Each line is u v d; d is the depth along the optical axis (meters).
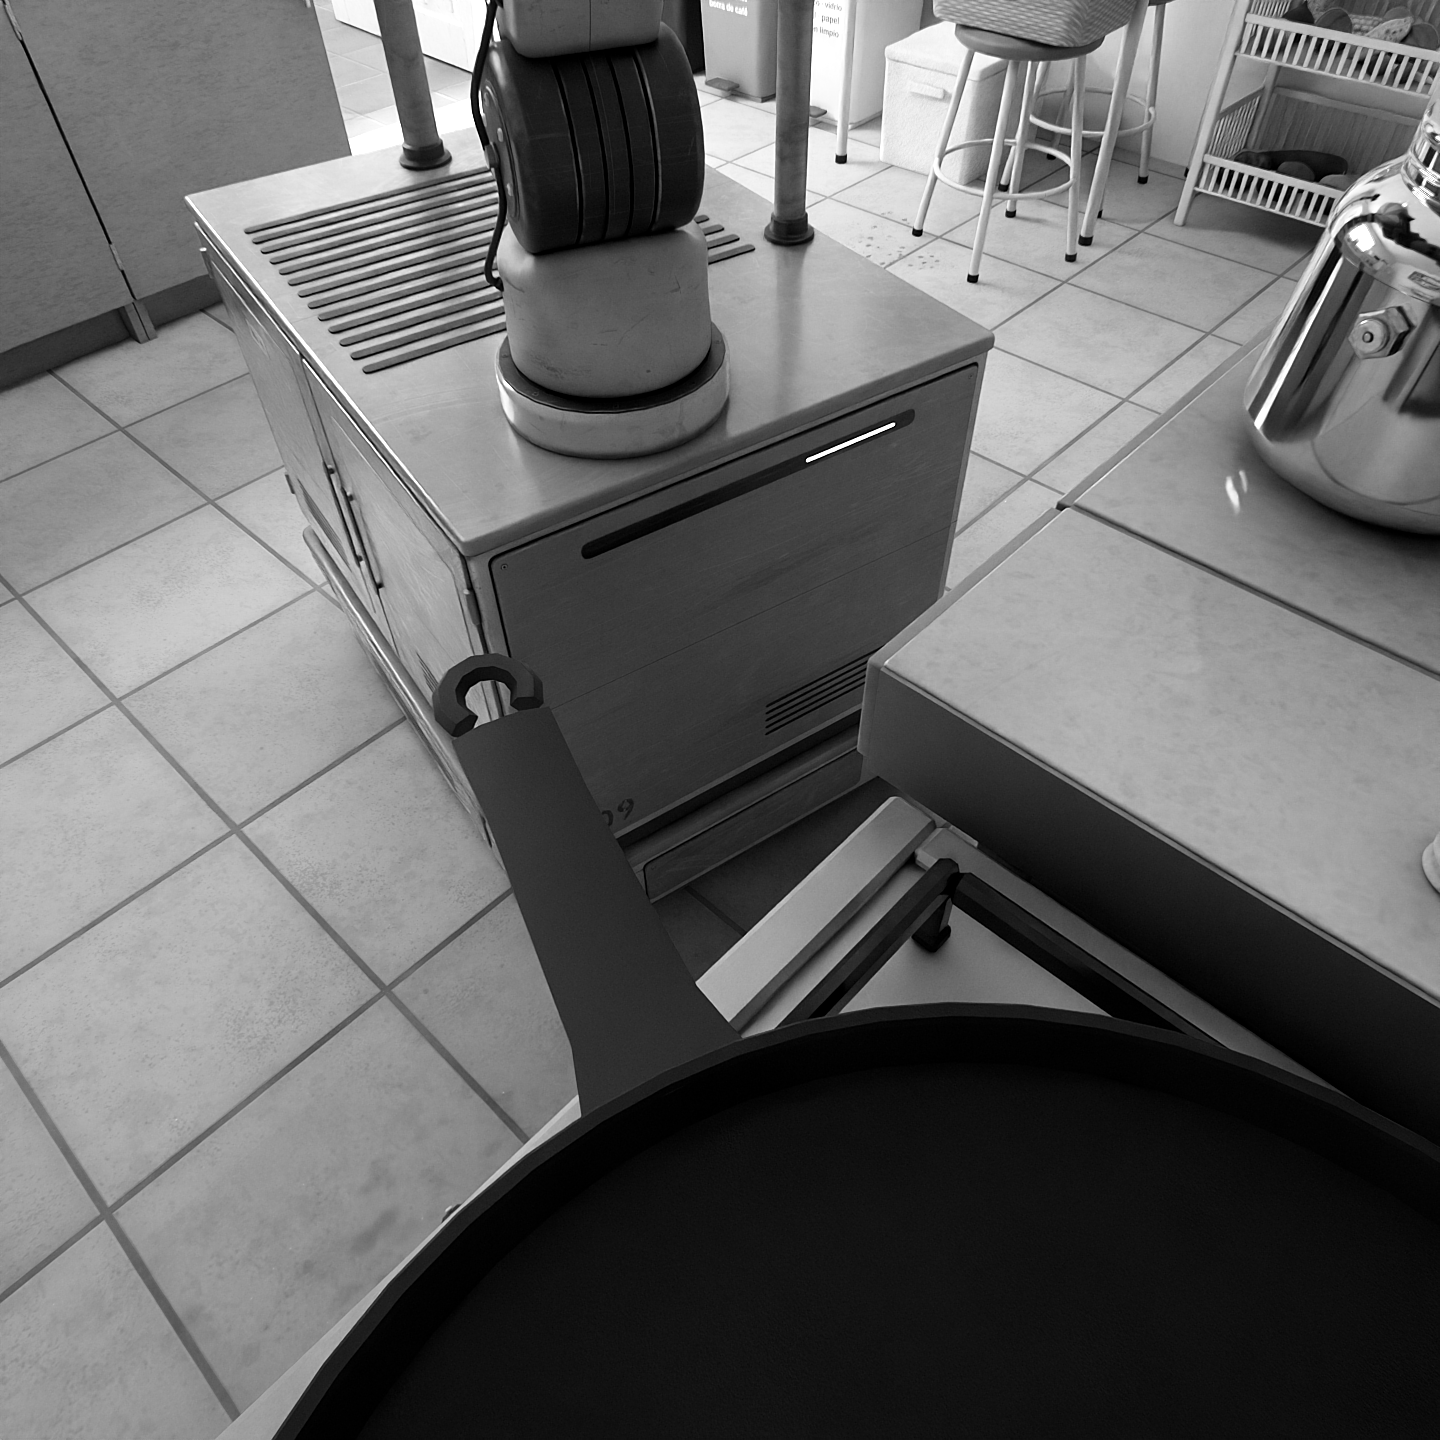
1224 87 2.283
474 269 1.056
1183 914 0.265
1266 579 0.316
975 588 0.315
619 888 0.228
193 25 1.976
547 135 0.687
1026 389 2.045
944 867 0.256
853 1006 0.268
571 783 0.243
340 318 0.998
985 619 0.306
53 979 1.240
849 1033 0.210
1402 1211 0.195
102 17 1.870
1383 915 0.240
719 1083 0.206
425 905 1.298
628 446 0.831
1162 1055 0.207
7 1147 1.111
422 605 1.003
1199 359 2.108
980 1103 0.209
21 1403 0.958
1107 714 0.281
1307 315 0.319
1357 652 0.295
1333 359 0.310
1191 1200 0.196
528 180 0.699
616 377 0.804
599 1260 0.191
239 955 1.257
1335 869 0.248
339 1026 1.195
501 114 0.698
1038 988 0.271
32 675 1.572
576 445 0.832
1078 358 2.117
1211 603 0.309
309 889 1.316
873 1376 0.179
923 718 0.294
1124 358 2.115
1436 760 0.269
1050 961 0.244
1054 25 1.971
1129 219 2.531
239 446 1.958
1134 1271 0.189
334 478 1.128
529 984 1.226
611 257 0.777
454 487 0.819
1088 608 0.309
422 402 0.900
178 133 2.048
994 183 2.206
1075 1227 0.194
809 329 0.971
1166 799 0.263
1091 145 2.832
